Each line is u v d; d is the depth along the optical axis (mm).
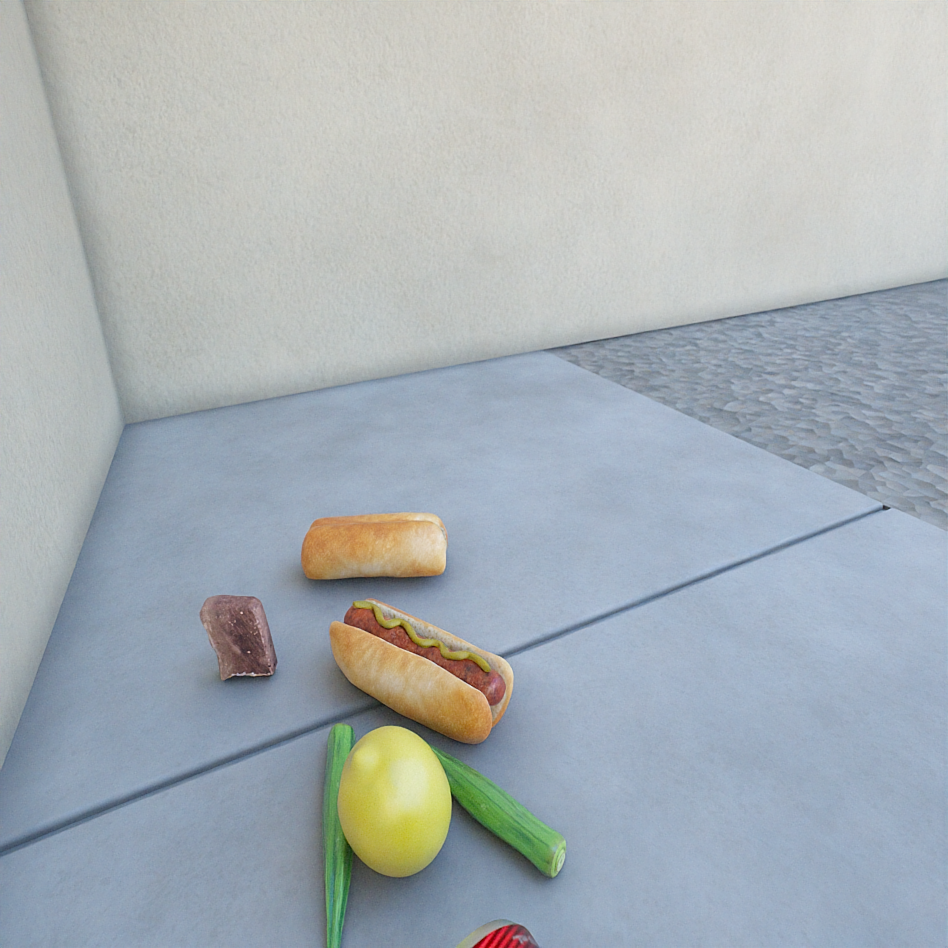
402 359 1210
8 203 613
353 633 437
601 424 921
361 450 876
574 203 1271
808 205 1556
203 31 920
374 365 1189
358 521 578
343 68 1014
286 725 429
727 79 1342
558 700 438
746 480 733
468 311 1240
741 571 567
